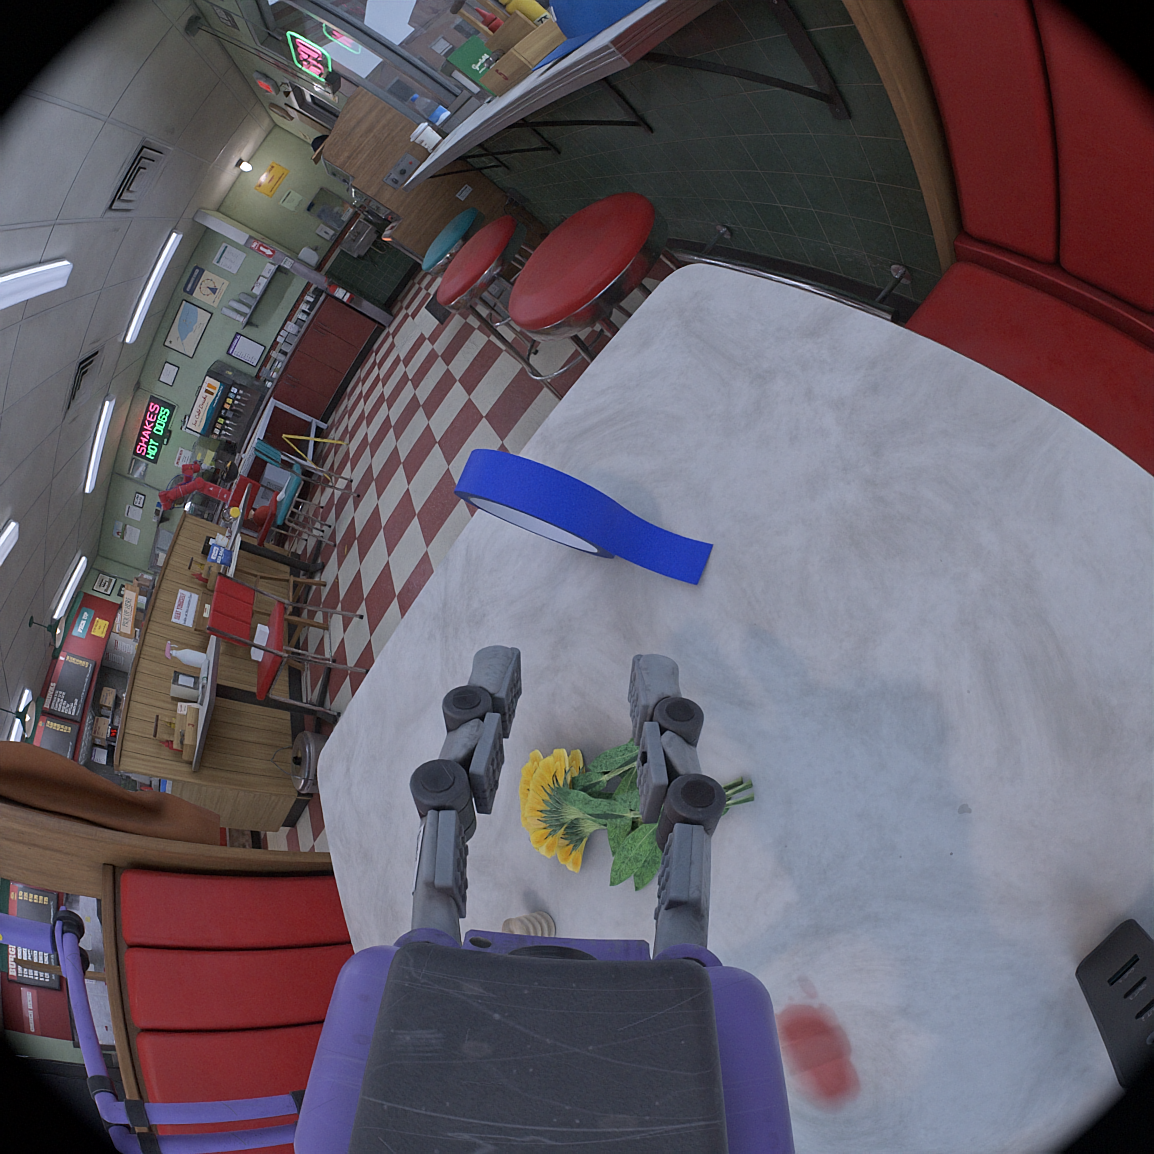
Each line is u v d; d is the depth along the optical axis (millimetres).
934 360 180
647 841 201
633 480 294
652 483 283
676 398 290
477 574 379
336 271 4554
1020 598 135
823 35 328
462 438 2226
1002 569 143
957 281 423
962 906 113
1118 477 110
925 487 174
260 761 2272
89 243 1372
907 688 159
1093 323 288
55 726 2922
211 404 4255
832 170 622
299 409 4851
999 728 129
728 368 268
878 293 888
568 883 234
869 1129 84
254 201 3469
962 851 122
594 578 291
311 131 2712
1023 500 141
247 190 3334
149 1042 261
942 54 188
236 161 2798
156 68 764
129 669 5719
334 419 4909
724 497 246
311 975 544
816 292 877
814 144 586
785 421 232
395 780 380
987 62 158
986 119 222
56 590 3201
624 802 208
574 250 686
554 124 793
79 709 3320
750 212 974
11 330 1029
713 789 92
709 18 408
